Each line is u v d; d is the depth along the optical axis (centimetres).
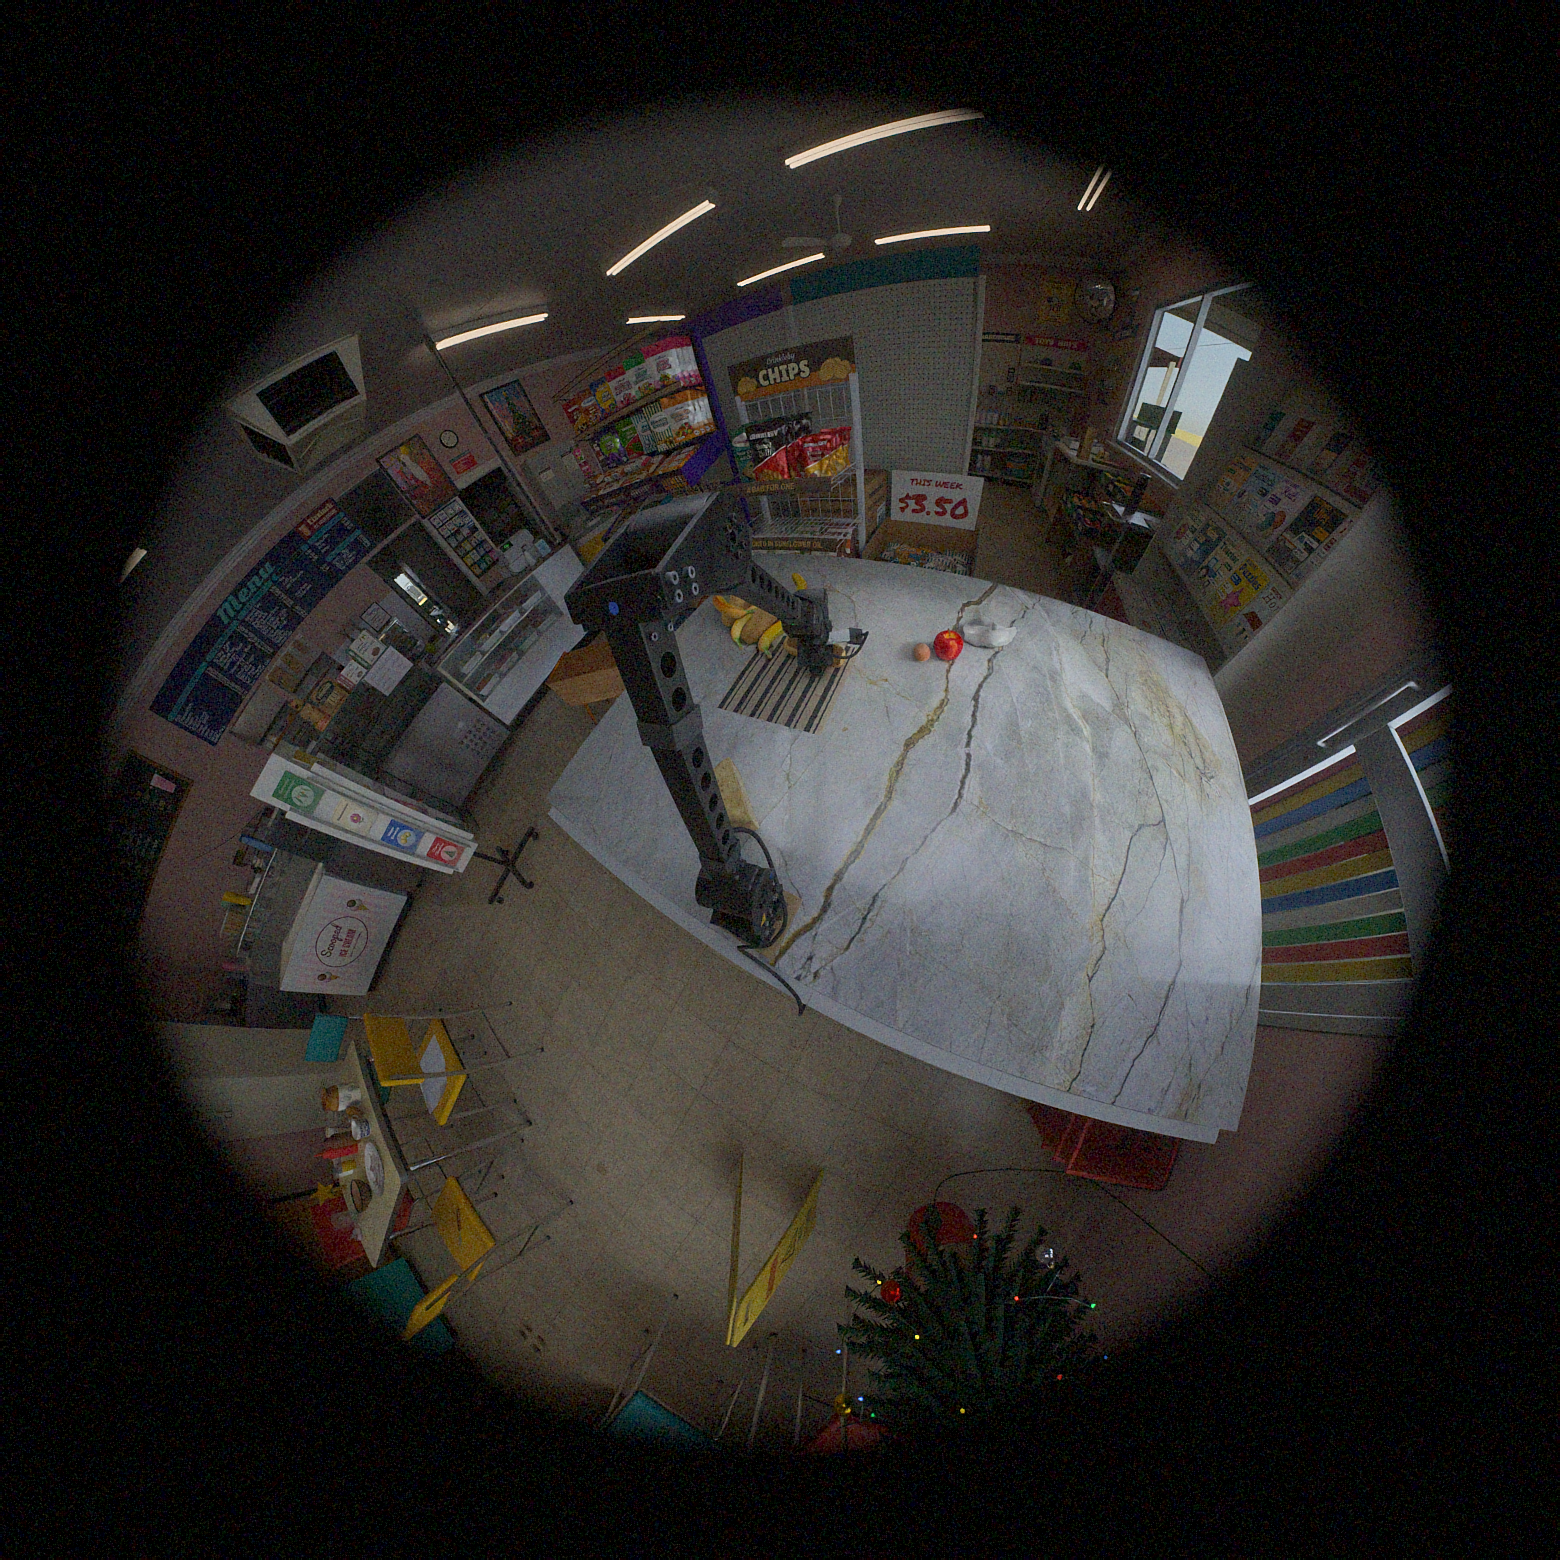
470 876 180.8
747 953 48.7
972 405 91.2
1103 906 39.4
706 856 33.0
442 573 297.5
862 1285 44.4
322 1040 58.2
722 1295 46.3
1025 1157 60.3
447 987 139.7
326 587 143.9
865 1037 101.3
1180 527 78.0
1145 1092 22.1
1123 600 114.9
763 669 83.5
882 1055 96.3
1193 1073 19.8
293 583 113.0
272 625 107.0
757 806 64.5
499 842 189.5
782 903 44.3
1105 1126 49.4
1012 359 196.7
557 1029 120.6
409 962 154.0
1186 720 48.5
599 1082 105.3
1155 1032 26.3
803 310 78.7
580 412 98.6
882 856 54.4
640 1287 47.6
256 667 102.5
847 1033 103.5
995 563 226.3
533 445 263.9
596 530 254.3
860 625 85.0
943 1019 39.1
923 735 64.1
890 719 67.8
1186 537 75.0
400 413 116.8
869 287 61.8
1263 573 39.0
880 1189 67.7
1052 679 63.5
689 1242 62.1
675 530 17.6
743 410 100.9
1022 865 47.3
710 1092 99.3
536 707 259.4
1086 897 41.2
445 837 118.1
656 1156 85.5
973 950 43.1
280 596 105.8
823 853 57.1
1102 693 58.3
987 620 71.9
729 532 18.7
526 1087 105.0
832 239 82.7
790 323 85.2
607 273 91.4
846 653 80.3
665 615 15.6
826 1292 44.4
